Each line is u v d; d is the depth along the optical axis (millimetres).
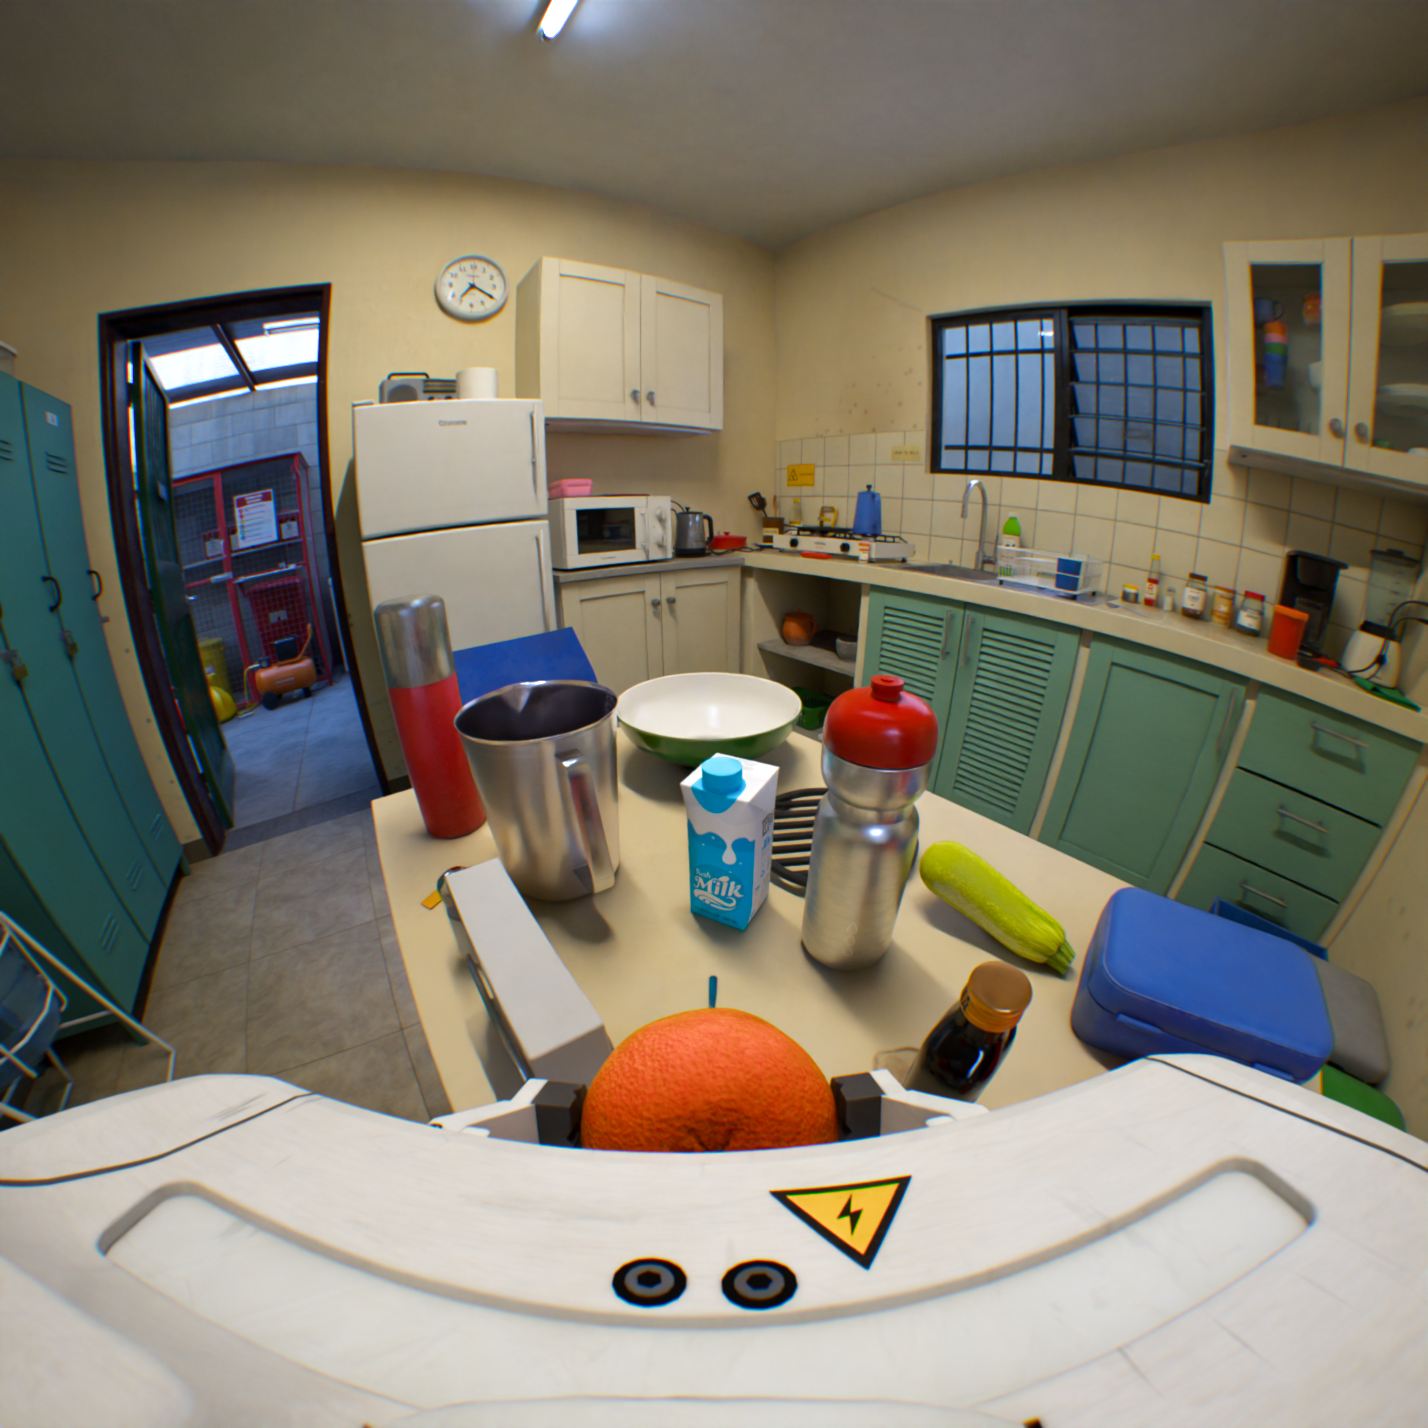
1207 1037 198
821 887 342
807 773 665
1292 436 684
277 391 2809
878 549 1829
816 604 2565
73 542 720
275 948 1103
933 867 395
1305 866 748
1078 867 455
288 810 1792
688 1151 82
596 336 1546
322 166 795
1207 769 974
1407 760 502
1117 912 299
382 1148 52
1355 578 757
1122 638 1095
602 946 391
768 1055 95
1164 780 1088
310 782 2029
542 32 528
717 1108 85
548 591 1470
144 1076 582
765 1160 61
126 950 722
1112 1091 58
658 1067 92
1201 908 1016
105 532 865
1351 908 635
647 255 1743
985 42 505
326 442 1324
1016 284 1323
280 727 2660
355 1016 965
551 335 1442
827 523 2479
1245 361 706
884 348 1888
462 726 406
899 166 1196
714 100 904
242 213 720
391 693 451
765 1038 100
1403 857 489
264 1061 768
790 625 2297
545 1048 180
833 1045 304
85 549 788
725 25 574
